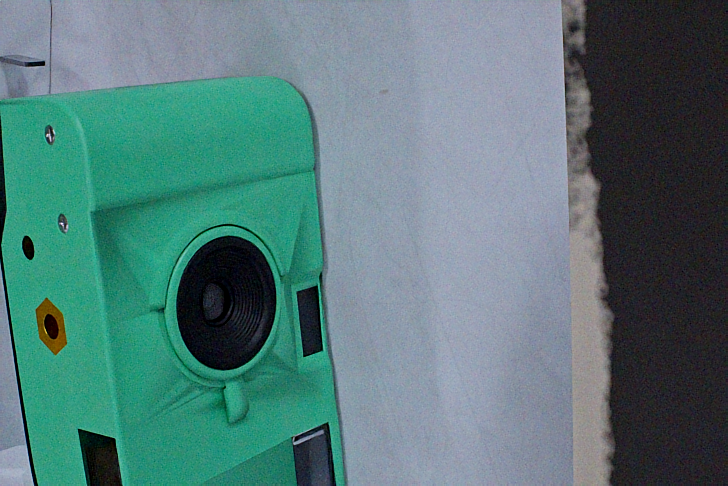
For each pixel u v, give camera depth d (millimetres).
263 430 236
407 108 228
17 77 301
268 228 234
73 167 201
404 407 242
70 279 208
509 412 223
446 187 224
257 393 234
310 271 244
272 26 249
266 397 236
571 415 214
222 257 224
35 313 219
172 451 217
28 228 215
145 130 208
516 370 221
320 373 248
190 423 220
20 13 297
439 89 221
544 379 217
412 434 242
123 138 204
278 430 239
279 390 239
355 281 245
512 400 222
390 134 232
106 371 206
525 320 217
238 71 259
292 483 242
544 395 217
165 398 215
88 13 294
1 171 219
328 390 250
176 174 214
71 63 302
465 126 219
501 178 215
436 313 232
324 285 252
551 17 202
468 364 228
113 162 202
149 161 209
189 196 218
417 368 238
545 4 202
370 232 240
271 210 235
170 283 213
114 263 204
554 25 202
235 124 225
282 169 236
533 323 216
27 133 210
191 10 266
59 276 211
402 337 239
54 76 309
